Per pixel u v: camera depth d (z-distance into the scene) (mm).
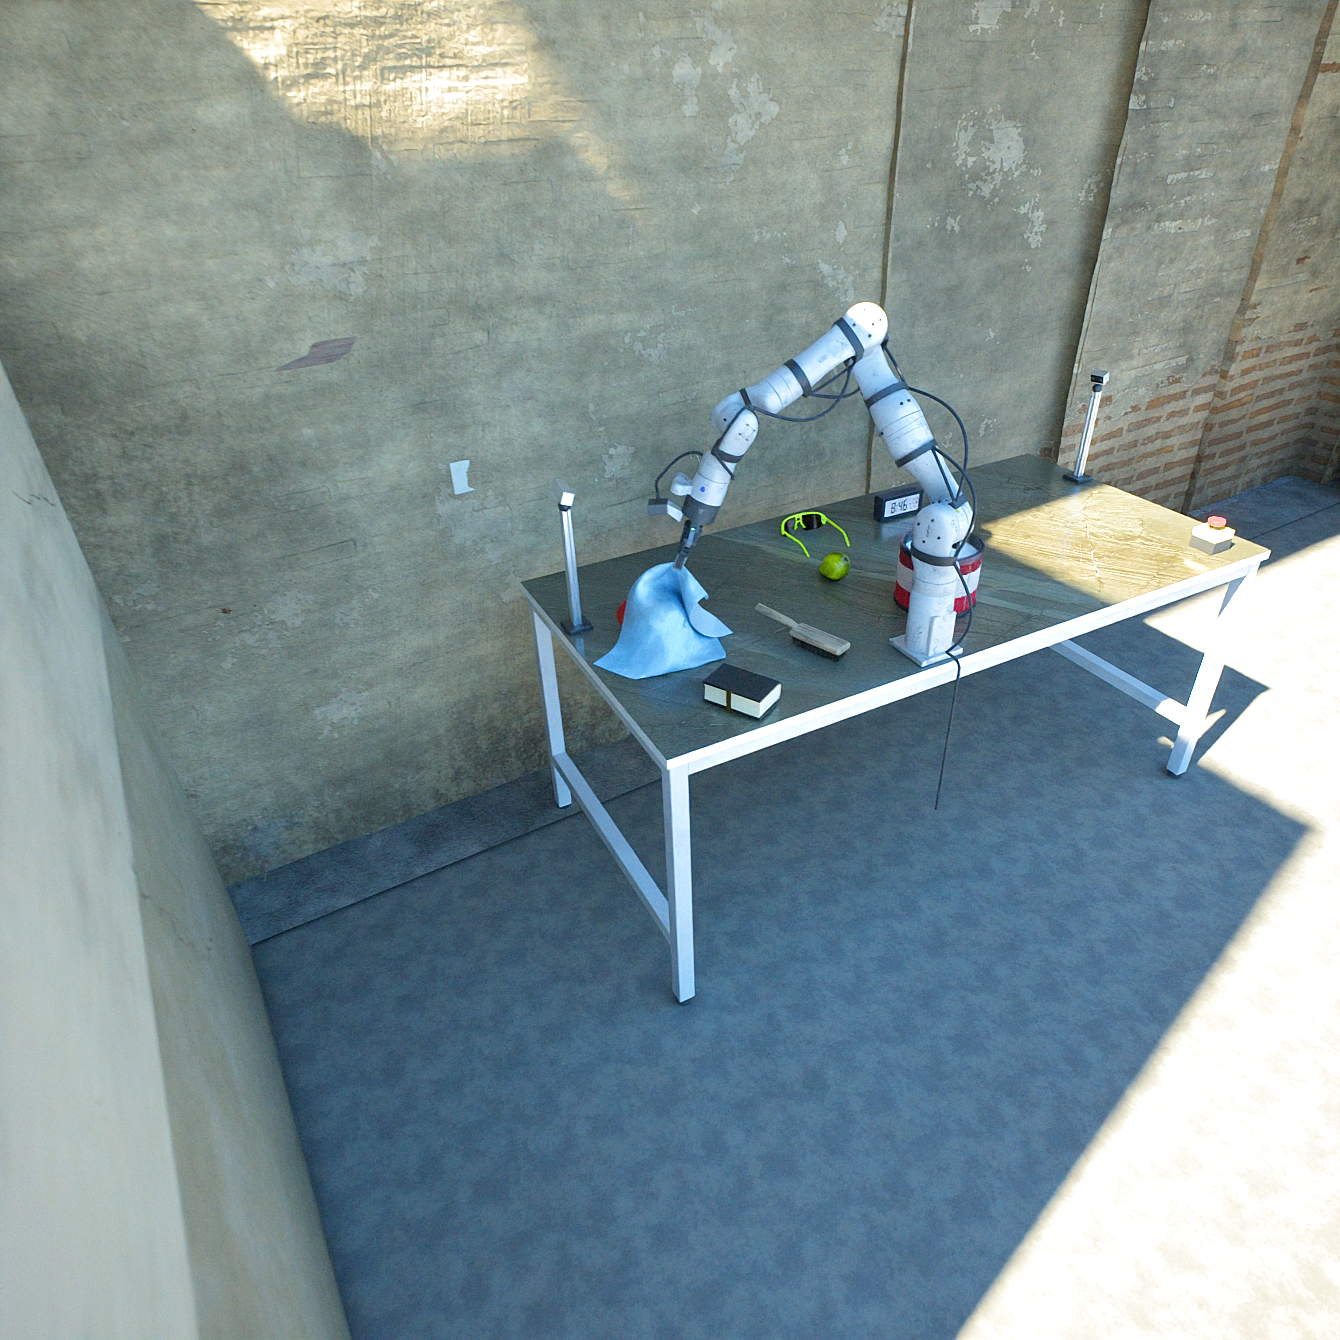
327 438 2121
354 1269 1718
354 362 2074
